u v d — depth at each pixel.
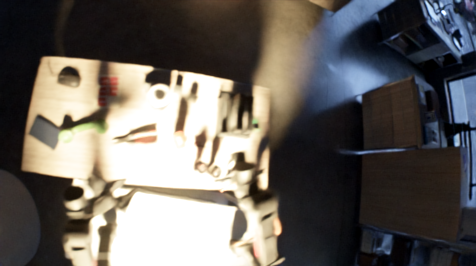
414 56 3.208
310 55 2.483
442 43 2.592
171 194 1.595
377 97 2.363
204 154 0.954
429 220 1.571
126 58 1.743
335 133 2.492
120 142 0.823
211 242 0.989
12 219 0.994
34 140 0.696
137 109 0.870
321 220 2.302
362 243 2.318
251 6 2.261
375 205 2.225
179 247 0.934
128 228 0.864
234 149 1.005
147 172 0.861
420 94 1.833
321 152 2.382
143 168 0.857
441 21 2.626
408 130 1.941
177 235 0.938
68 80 0.740
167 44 1.886
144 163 0.860
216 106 0.995
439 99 3.458
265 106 1.086
